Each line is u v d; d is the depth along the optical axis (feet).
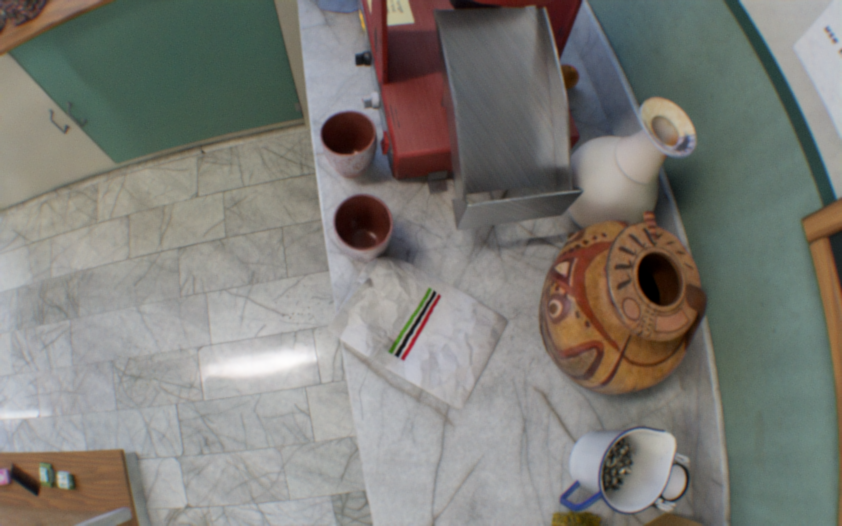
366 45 2.562
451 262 2.425
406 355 2.312
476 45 1.884
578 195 1.980
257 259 5.183
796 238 1.363
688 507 2.165
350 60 2.675
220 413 4.827
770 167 1.437
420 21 2.389
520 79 1.961
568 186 2.042
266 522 4.597
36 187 4.952
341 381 4.936
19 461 4.196
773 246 1.513
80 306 5.018
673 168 2.153
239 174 5.391
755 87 1.390
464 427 2.258
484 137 2.051
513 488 2.197
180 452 4.720
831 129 1.043
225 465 4.712
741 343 1.806
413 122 2.243
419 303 2.318
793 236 1.379
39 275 5.083
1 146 3.877
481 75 1.940
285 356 4.974
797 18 1.012
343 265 2.410
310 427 4.828
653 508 2.169
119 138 4.646
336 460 4.765
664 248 1.577
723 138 1.697
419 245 2.439
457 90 1.957
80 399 4.785
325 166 2.520
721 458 1.918
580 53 2.714
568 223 2.487
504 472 2.214
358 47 2.698
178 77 4.000
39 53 2.939
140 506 4.423
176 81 4.048
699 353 2.101
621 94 2.391
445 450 2.234
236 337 5.001
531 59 1.928
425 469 2.213
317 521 4.620
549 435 2.255
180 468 4.681
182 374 4.898
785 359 1.496
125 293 5.066
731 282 1.841
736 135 1.602
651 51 2.041
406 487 2.192
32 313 4.976
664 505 1.940
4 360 4.828
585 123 2.628
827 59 0.942
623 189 1.951
